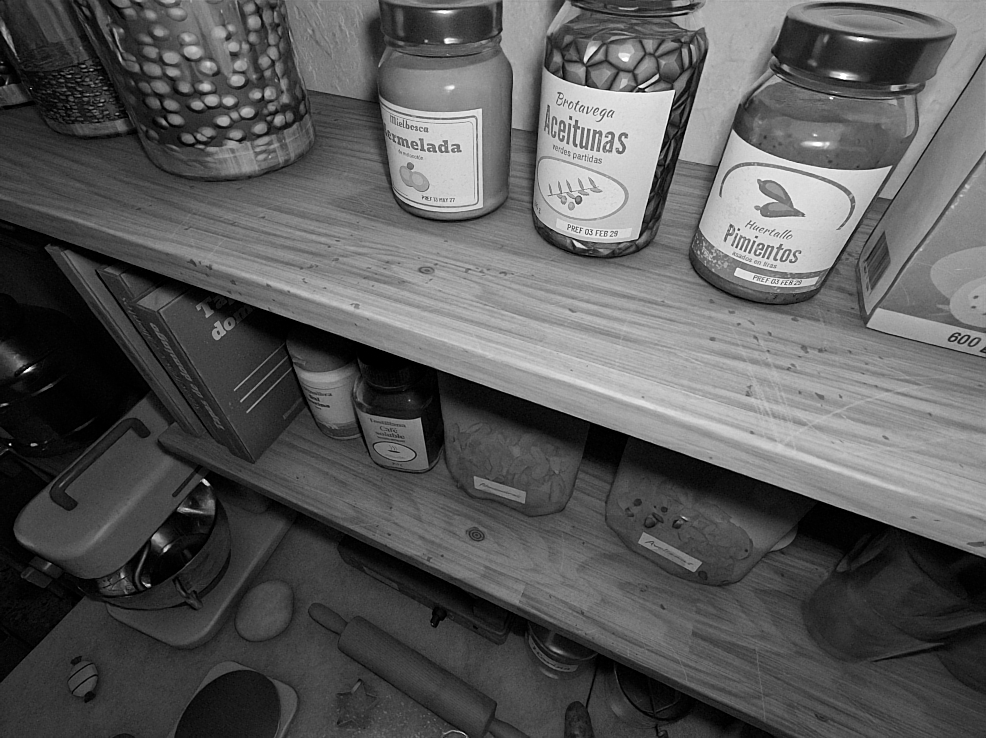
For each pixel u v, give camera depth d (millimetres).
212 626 812
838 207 203
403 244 279
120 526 641
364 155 354
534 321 236
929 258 204
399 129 258
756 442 192
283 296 257
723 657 409
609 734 750
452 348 229
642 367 217
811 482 193
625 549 470
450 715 725
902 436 193
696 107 334
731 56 308
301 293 250
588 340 228
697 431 200
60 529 620
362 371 435
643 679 774
